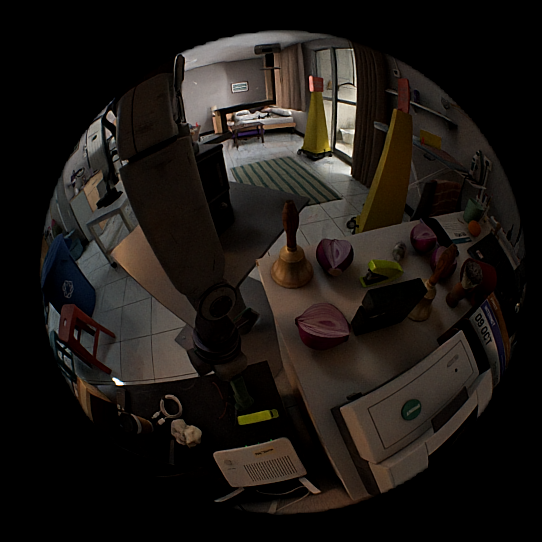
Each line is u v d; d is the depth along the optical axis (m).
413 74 0.629
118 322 1.140
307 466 0.309
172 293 0.423
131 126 0.071
